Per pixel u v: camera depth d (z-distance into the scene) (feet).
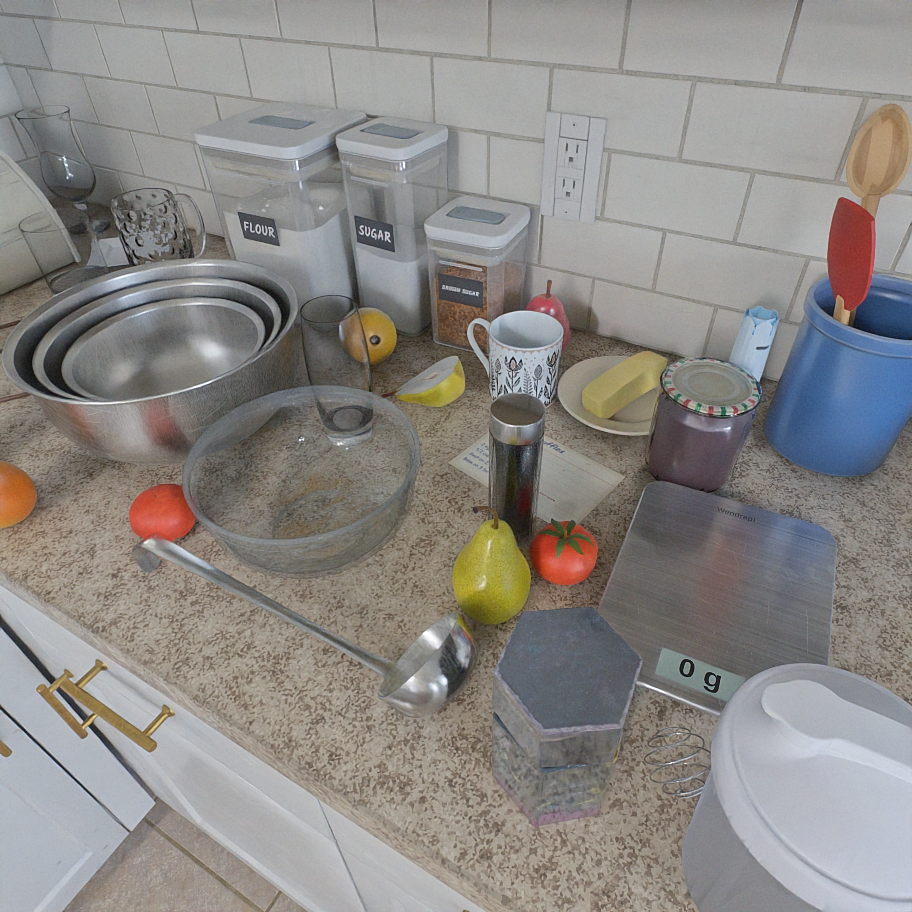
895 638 1.677
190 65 3.058
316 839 2.019
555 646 1.202
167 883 3.898
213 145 2.487
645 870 1.299
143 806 3.794
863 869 0.835
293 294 2.249
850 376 1.889
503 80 2.365
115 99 3.451
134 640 1.723
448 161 2.673
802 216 2.137
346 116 2.626
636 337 2.717
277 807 2.031
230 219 2.716
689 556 1.819
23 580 1.881
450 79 2.463
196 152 3.387
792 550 1.827
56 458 2.282
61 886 3.420
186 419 1.934
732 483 2.115
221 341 2.533
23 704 2.841
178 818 4.169
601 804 1.393
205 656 1.682
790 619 1.659
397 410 2.445
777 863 0.879
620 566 1.798
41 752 3.012
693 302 2.504
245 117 2.648
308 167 2.443
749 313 2.010
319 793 1.490
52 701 2.556
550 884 1.285
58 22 3.326
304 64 2.744
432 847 1.339
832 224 1.703
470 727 1.526
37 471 2.233
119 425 1.894
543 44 2.224
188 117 3.262
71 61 3.449
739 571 1.776
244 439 2.337
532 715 1.109
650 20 2.027
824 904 0.858
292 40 2.710
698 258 2.391
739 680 1.536
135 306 2.439
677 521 1.918
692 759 1.460
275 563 1.908
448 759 1.472
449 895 1.554
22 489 1.965
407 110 2.630
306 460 2.245
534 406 1.674
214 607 1.796
